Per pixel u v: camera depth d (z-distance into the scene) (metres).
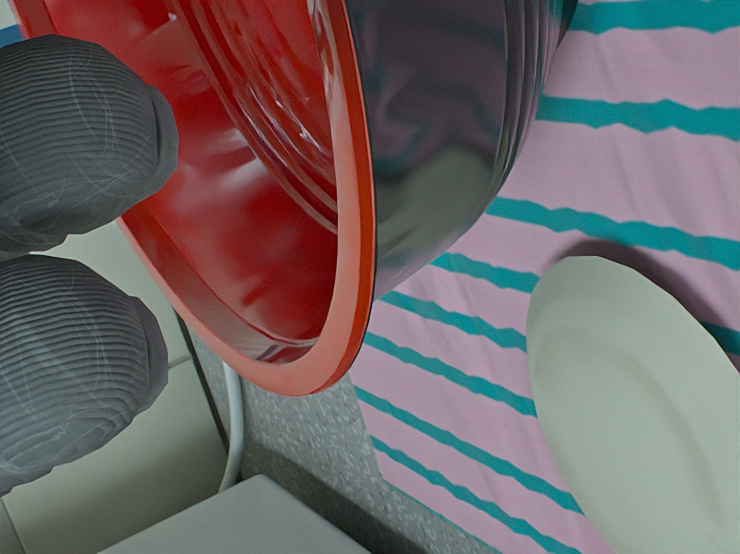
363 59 0.189
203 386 0.645
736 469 0.247
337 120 0.185
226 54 0.335
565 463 0.301
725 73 0.226
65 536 0.624
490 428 0.369
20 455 0.084
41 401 0.082
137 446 0.633
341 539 0.481
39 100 0.089
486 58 0.206
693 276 0.257
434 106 0.203
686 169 0.246
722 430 0.246
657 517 0.274
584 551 0.348
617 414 0.272
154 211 0.320
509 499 0.377
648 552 0.284
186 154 0.328
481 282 0.338
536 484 0.358
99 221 0.097
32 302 0.082
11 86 0.090
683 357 0.249
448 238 0.240
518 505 0.373
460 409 0.382
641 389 0.260
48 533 0.620
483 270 0.334
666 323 0.252
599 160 0.269
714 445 0.248
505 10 0.205
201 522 0.527
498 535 0.395
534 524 0.369
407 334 0.394
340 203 0.197
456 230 0.239
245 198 0.320
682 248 0.257
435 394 0.394
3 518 0.619
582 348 0.273
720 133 0.233
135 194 0.096
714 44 0.225
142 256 0.318
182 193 0.322
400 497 0.460
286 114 0.328
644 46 0.242
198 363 0.651
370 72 0.191
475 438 0.381
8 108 0.090
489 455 0.377
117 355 0.084
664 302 0.253
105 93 0.091
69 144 0.090
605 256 0.282
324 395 0.488
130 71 0.095
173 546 0.514
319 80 0.326
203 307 0.299
